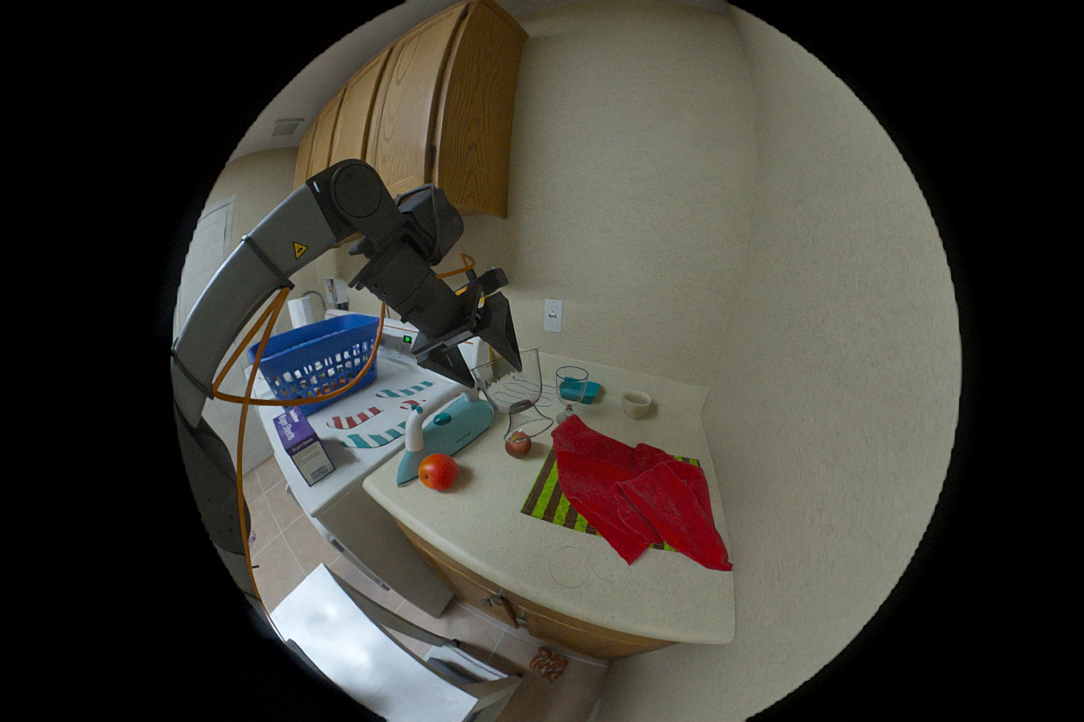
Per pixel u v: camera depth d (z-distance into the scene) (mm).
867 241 129
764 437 330
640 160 516
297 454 297
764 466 306
